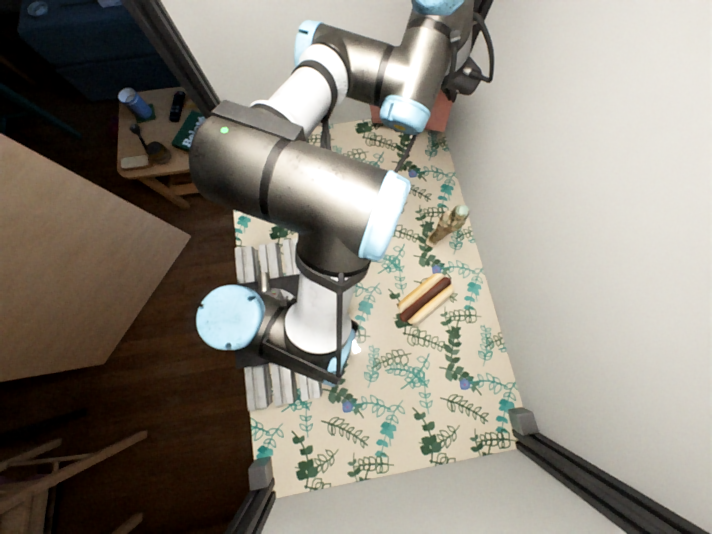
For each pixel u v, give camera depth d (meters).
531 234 0.438
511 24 0.405
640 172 0.271
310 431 0.531
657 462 0.302
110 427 1.278
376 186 0.175
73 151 1.604
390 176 0.181
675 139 0.240
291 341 0.307
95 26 1.267
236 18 0.427
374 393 0.547
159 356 1.350
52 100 1.682
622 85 0.274
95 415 1.289
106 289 1.160
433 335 0.573
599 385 0.359
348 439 0.528
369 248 0.189
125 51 1.381
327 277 0.219
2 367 0.930
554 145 0.366
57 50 1.329
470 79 0.387
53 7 1.278
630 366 0.314
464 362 0.561
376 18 0.463
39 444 1.260
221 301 0.336
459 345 0.569
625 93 0.273
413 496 0.444
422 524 0.383
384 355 0.563
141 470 1.239
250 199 0.191
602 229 0.320
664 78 0.241
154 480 1.231
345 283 0.219
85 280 1.057
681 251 0.249
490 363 0.561
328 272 0.218
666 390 0.281
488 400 0.545
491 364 0.561
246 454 1.257
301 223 0.192
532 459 0.478
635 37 0.257
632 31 0.258
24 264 0.852
